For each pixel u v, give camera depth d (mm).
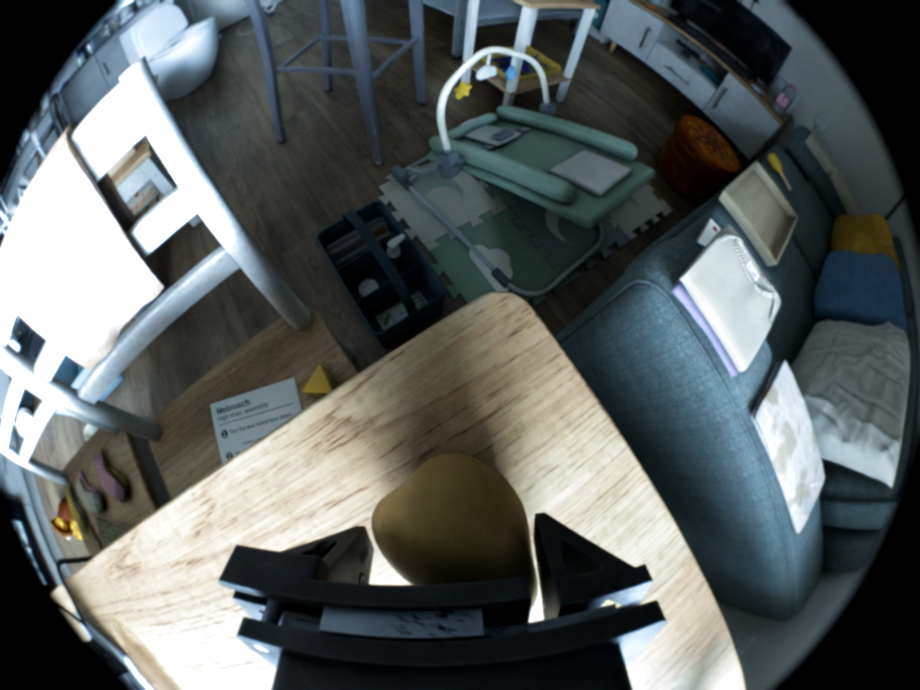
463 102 1216
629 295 418
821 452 325
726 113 1100
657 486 571
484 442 164
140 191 864
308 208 1042
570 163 720
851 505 212
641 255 585
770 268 578
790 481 277
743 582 377
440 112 688
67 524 550
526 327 180
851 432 252
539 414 169
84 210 142
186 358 889
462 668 52
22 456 185
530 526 154
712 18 798
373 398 167
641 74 1441
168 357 884
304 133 1139
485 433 165
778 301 312
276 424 431
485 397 170
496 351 176
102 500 349
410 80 1250
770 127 904
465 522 107
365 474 157
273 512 148
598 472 162
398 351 174
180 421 420
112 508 357
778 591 273
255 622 58
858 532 162
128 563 122
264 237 1008
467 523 108
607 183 658
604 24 1297
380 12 1492
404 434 163
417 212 1041
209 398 434
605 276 1031
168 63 936
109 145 135
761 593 320
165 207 219
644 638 54
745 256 322
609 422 169
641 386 472
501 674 50
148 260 969
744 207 609
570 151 781
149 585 120
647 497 159
